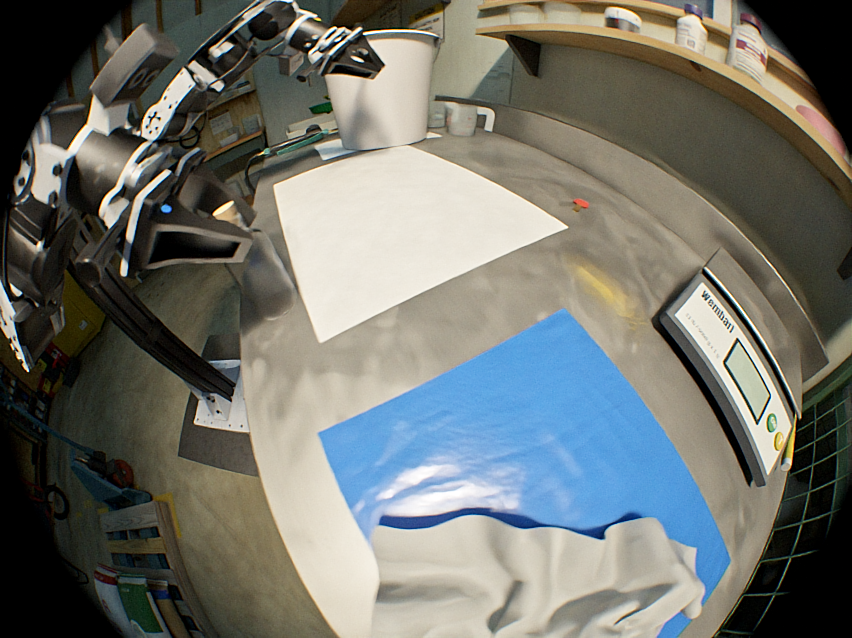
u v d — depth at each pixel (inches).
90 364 36.95
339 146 19.97
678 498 3.65
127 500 17.07
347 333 7.08
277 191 13.97
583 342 6.81
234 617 12.09
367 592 3.13
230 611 12.74
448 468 4.93
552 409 5.66
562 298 7.89
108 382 35.19
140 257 2.40
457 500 4.50
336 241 9.73
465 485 4.69
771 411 2.99
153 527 16.67
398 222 10.43
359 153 17.71
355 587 3.18
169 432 32.47
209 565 17.98
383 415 5.67
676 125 7.93
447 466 4.95
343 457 5.02
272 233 10.59
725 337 5.06
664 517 3.45
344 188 13.04
